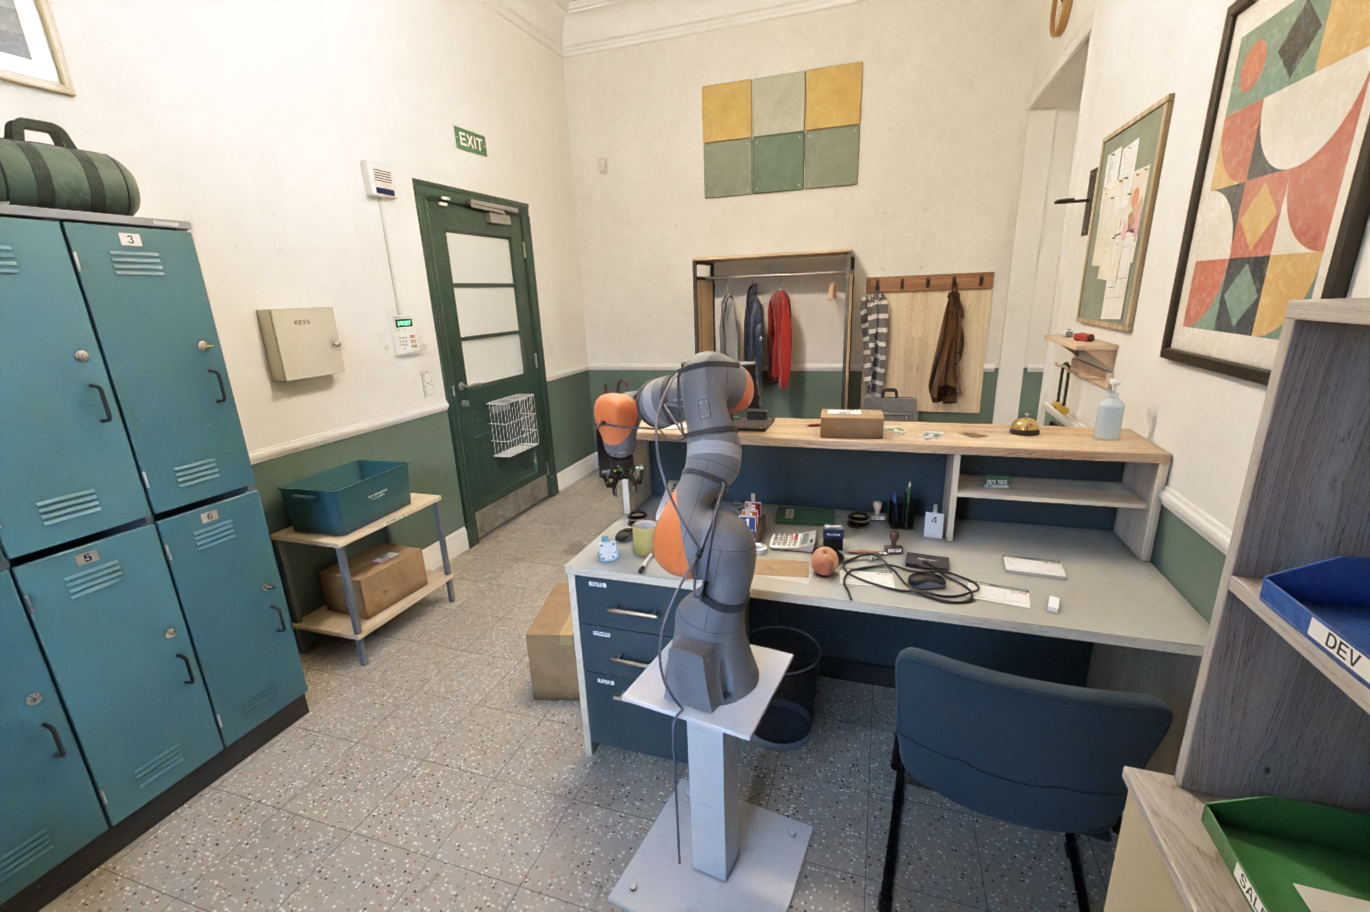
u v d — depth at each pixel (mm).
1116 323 2090
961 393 4346
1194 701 807
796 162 4263
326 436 2818
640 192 4710
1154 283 1838
